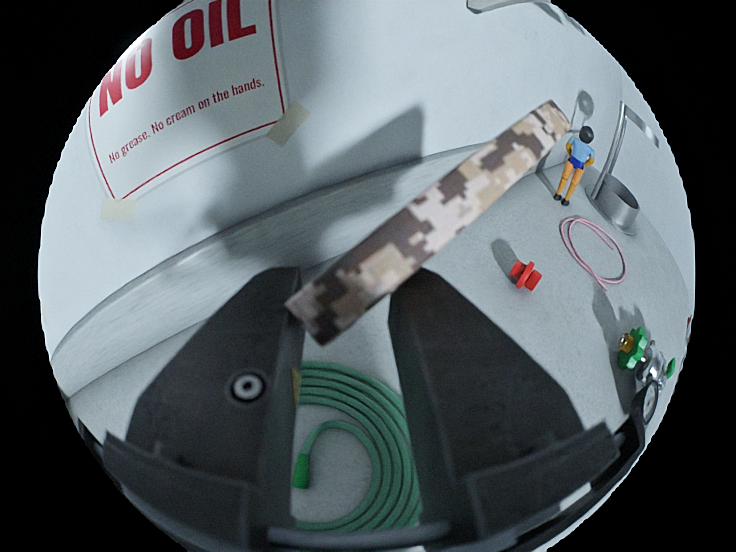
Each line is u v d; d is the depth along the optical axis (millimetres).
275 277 85
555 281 271
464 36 180
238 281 241
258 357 57
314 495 155
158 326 213
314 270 284
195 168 162
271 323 67
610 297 253
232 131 159
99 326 161
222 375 52
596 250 303
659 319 220
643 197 690
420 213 70
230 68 124
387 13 140
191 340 59
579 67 276
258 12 99
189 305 223
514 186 385
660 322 216
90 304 156
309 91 169
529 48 215
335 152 222
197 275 208
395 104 214
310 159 214
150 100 103
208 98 131
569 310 247
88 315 152
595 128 499
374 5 130
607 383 188
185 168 156
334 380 215
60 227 92
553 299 256
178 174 156
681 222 436
